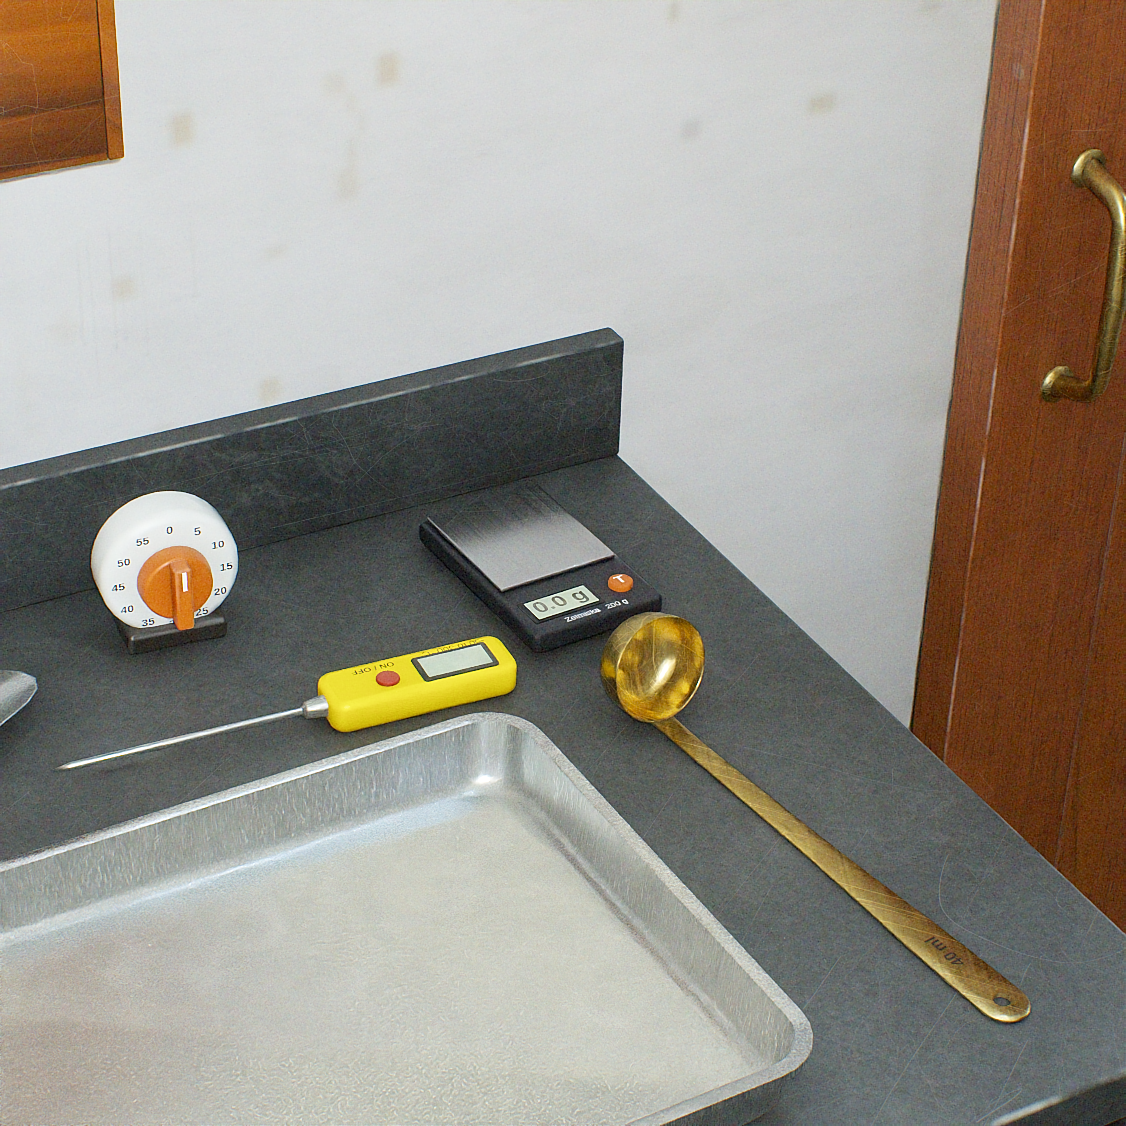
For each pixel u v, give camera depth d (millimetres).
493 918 1194
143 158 1316
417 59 1363
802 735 1316
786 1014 1097
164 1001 1144
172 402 1395
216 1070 1110
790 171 1517
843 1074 1119
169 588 1335
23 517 1364
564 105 1420
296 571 1426
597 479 1513
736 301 1546
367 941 1179
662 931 1173
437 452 1471
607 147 1447
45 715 1314
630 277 1500
